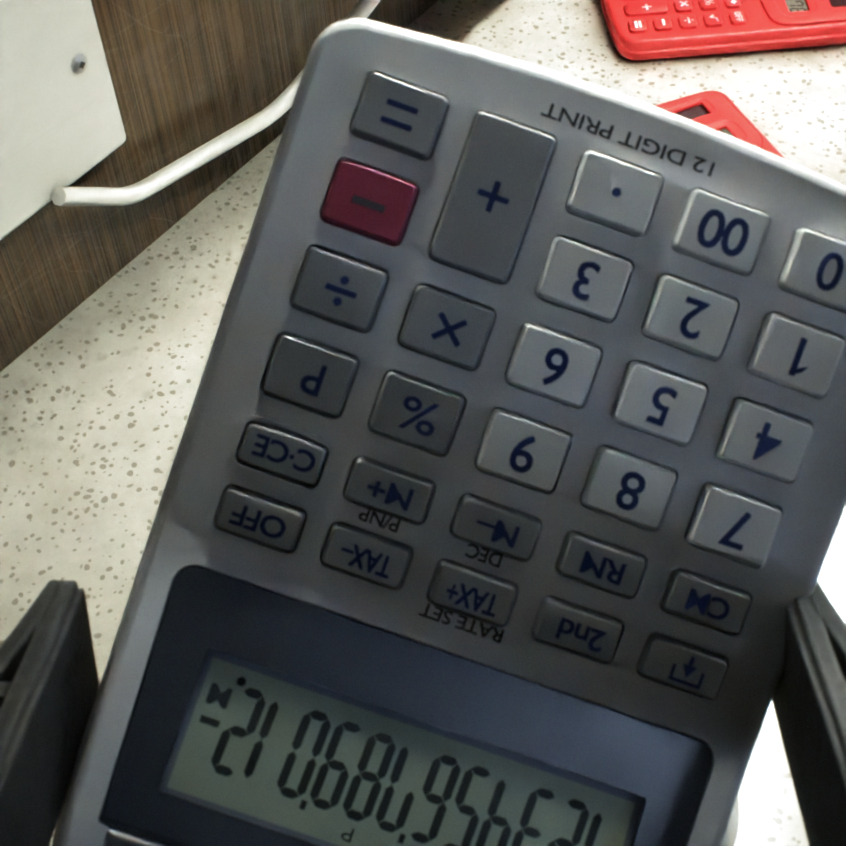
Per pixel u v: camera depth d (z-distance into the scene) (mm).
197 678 198
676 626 202
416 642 201
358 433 199
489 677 201
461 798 199
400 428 197
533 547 202
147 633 197
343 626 200
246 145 626
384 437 199
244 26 590
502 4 693
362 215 196
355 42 196
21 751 180
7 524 517
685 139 197
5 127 496
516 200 196
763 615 202
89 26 508
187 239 603
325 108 196
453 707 199
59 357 566
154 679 196
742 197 198
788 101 638
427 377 199
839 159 613
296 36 621
